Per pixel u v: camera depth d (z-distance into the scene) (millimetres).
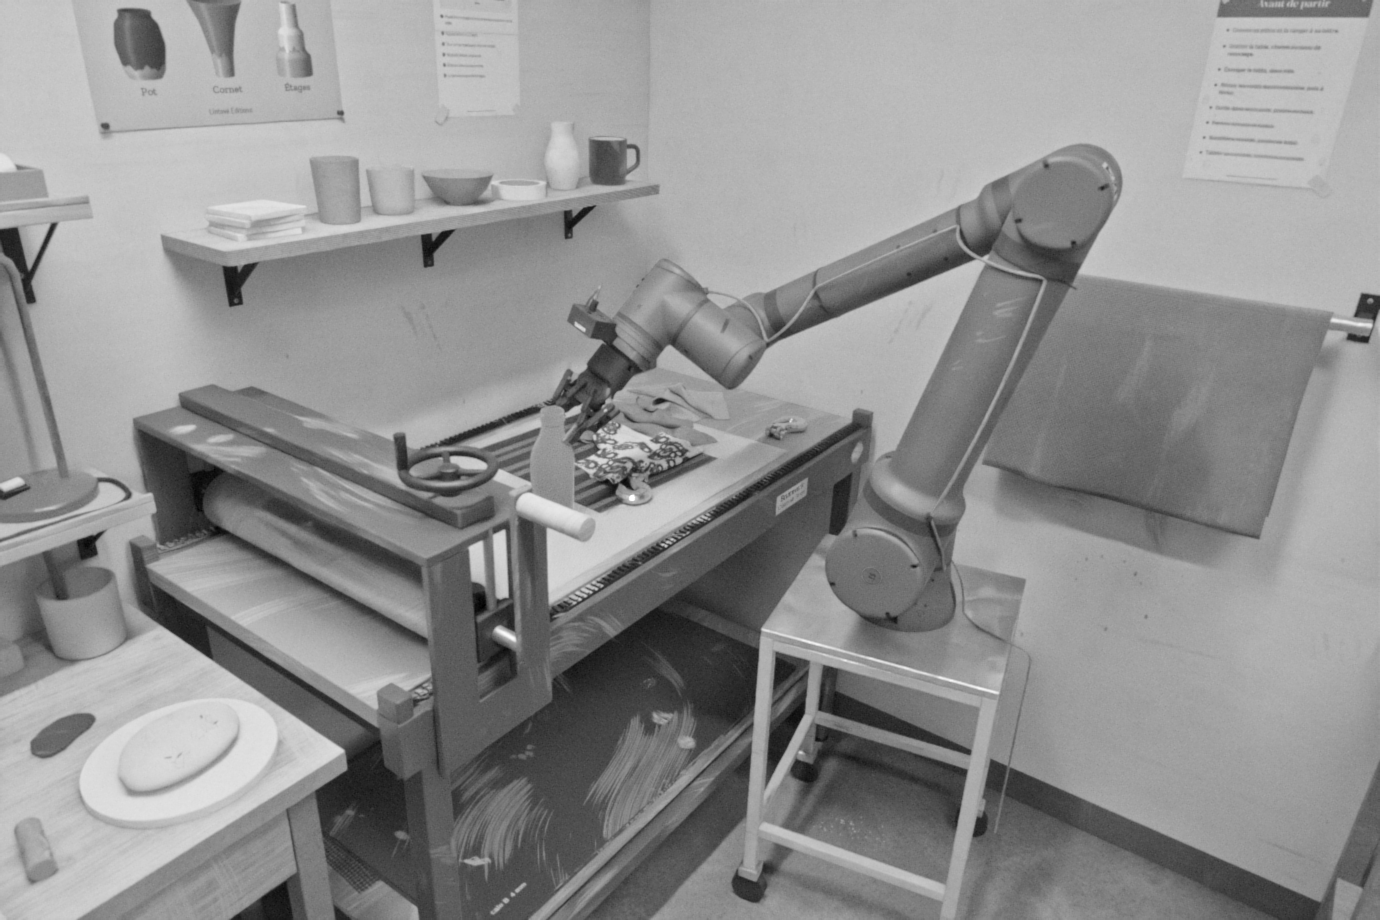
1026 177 1219
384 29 1662
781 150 2111
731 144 2180
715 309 1565
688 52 2172
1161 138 1673
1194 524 1840
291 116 1565
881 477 1486
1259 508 1678
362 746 2068
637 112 2249
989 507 2082
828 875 2051
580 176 2151
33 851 1033
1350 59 1488
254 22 1478
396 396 1893
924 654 1665
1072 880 2060
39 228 1317
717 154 2209
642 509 1718
